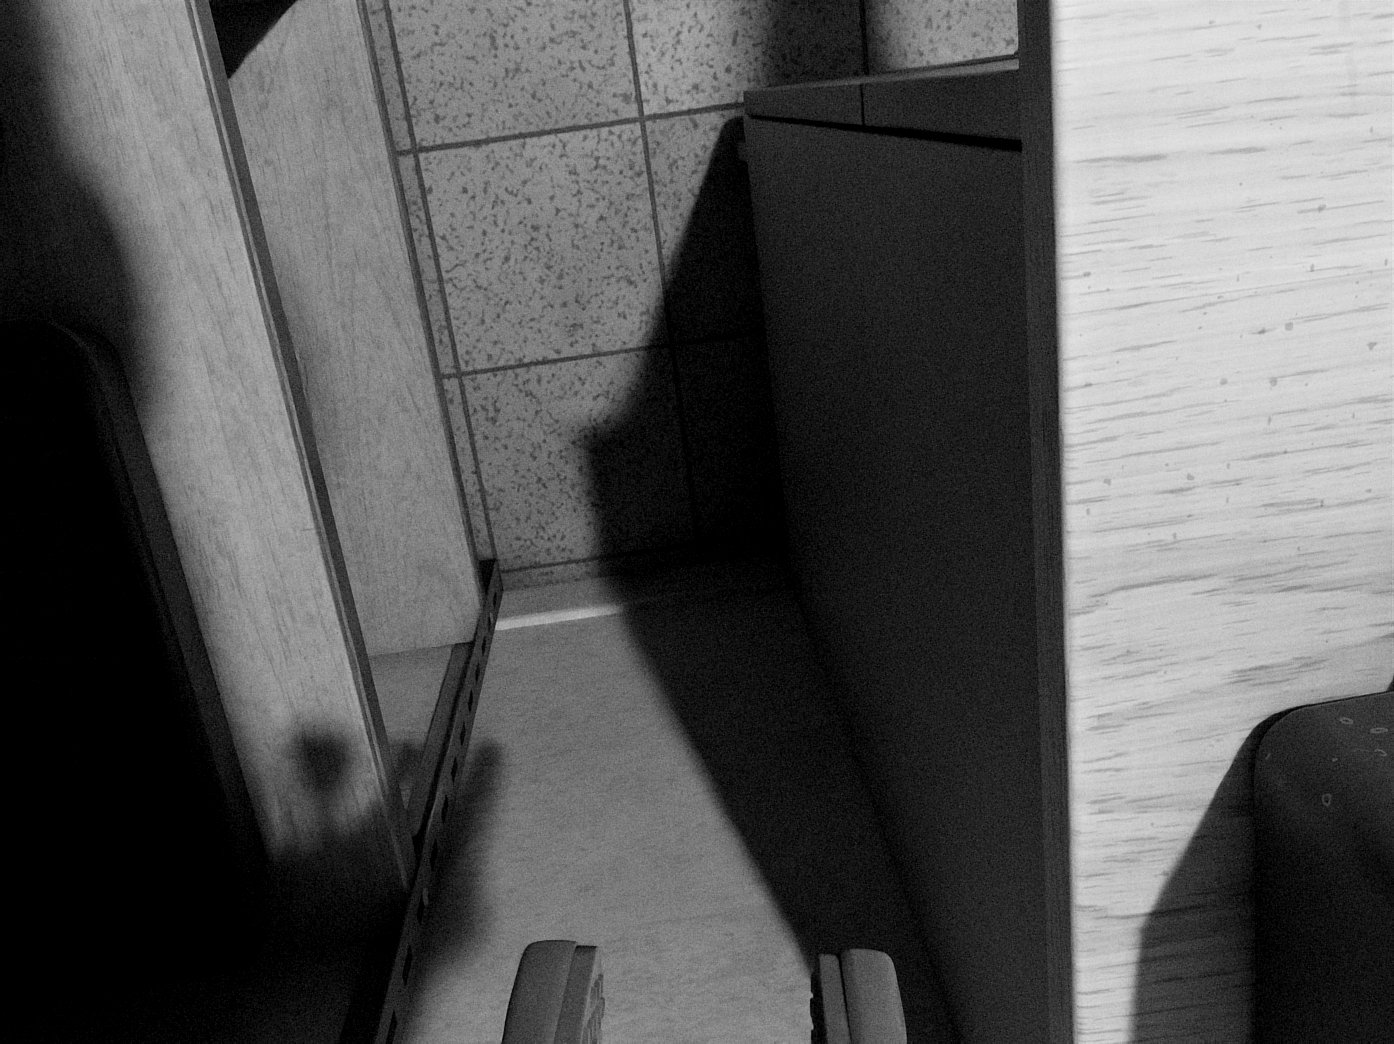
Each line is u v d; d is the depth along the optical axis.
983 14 1.024
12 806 0.642
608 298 1.088
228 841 0.585
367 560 1.033
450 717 0.937
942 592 0.471
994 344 0.353
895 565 0.565
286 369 0.586
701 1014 0.617
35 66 0.525
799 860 0.728
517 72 1.020
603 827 0.788
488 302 1.084
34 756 0.633
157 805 0.646
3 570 0.560
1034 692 0.362
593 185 1.054
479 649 0.997
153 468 0.587
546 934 0.693
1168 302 0.260
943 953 0.583
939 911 0.578
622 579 1.166
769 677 0.955
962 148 0.357
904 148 0.430
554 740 0.906
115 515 0.551
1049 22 0.242
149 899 0.658
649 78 1.027
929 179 0.401
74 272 0.554
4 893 0.660
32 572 0.561
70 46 0.523
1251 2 0.240
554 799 0.828
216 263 0.556
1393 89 0.247
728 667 0.981
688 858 0.744
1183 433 0.270
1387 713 0.281
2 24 0.518
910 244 0.442
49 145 0.536
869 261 0.524
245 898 0.596
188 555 0.603
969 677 0.445
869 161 0.494
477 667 0.974
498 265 1.073
